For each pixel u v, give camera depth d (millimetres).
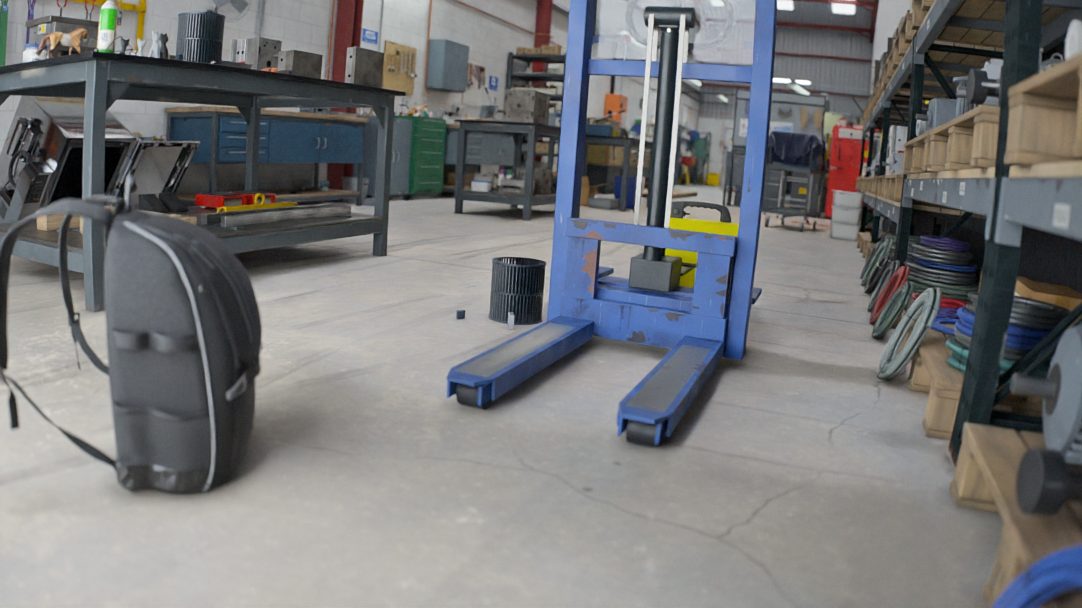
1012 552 864
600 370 2086
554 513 1216
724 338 2163
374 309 2642
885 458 1507
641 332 2251
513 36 10897
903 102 5715
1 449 1168
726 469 1436
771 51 2008
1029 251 2840
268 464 1298
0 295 1004
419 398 1742
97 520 999
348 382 1813
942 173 2195
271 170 6579
